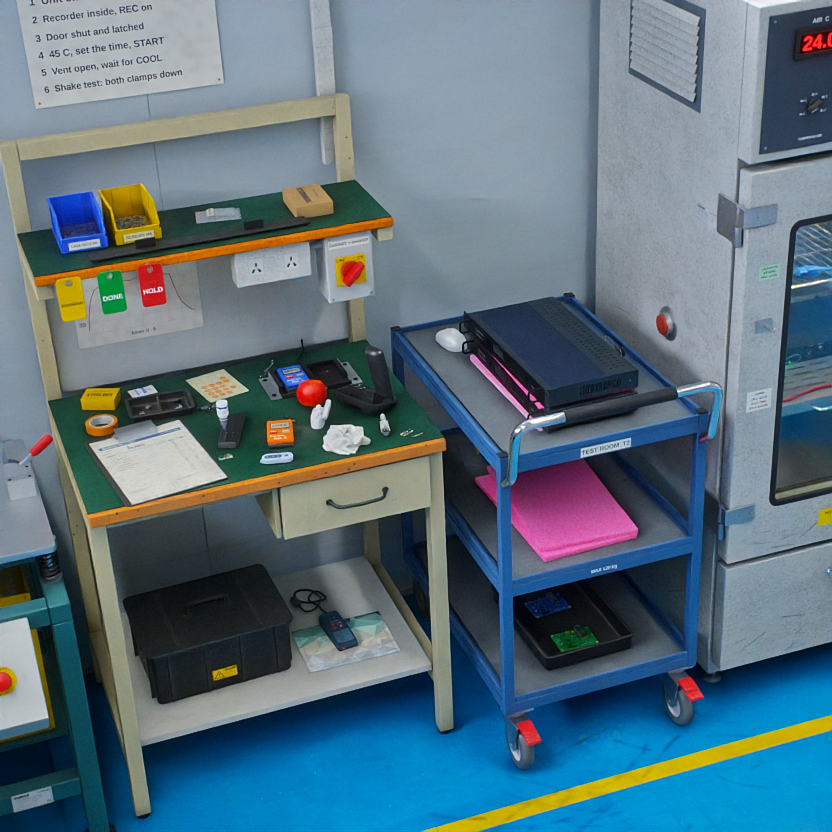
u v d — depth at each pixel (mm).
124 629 4029
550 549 3623
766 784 3708
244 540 4175
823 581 3875
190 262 3718
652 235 3746
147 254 3387
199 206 3626
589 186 4050
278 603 3829
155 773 3837
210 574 4188
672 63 3480
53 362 3690
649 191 3715
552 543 3630
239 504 4120
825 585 3883
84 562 3958
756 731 3871
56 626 3333
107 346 3744
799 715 3917
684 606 4003
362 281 3567
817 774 3732
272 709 3738
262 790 3765
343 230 3481
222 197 3724
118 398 3695
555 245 4094
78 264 3354
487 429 3508
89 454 3492
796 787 3696
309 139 3734
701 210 3492
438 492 3570
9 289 3650
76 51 3459
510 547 3481
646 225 3765
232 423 3552
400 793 3732
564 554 3619
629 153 3775
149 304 3379
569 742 3863
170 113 3593
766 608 3851
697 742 3844
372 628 3976
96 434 3560
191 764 3858
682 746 3834
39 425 3827
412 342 3915
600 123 3894
